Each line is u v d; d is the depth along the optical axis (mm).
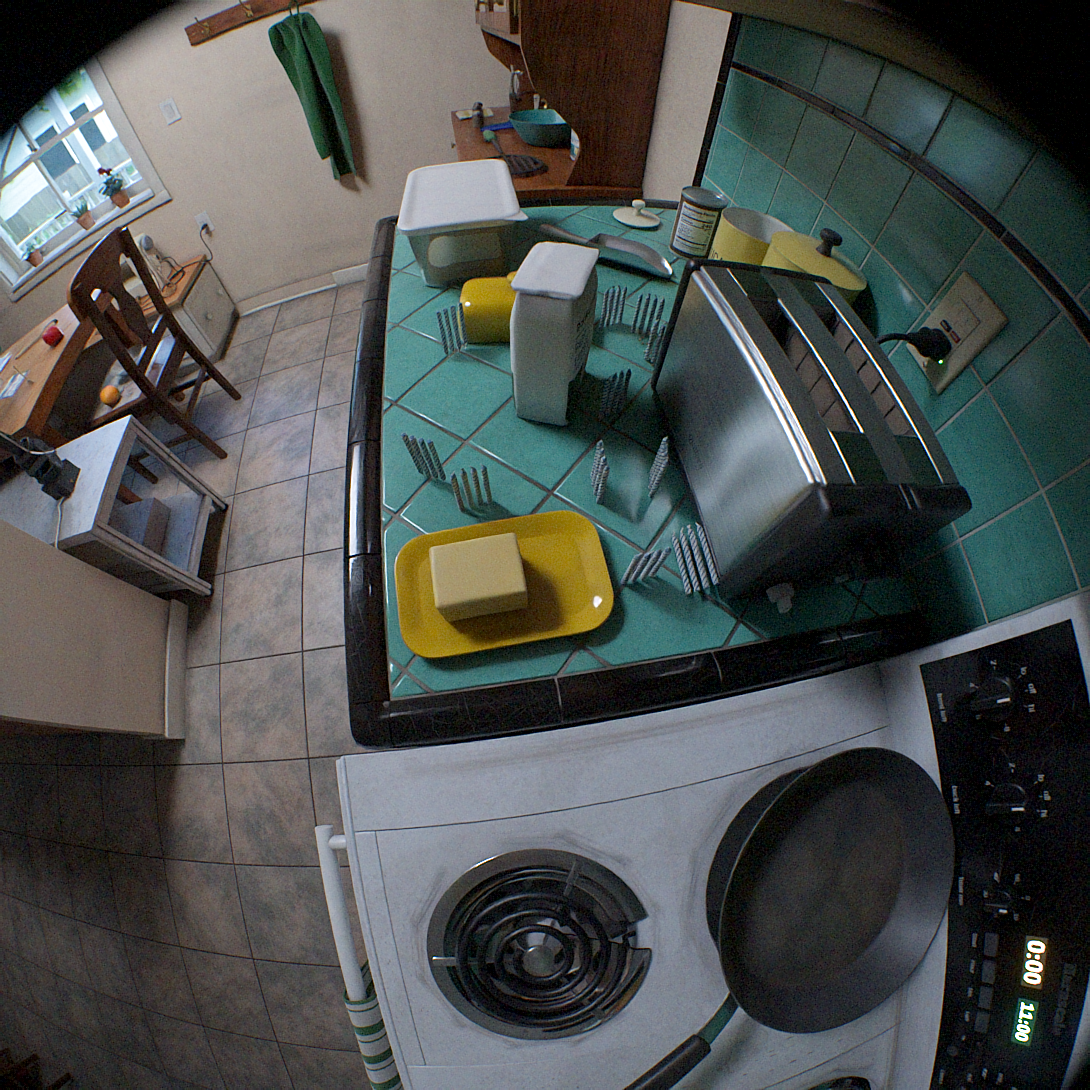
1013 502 244
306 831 1168
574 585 392
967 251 193
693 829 343
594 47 413
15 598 637
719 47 300
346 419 1565
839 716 365
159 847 1128
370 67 803
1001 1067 130
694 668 372
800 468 231
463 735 363
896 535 259
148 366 1146
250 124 879
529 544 403
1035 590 234
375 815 348
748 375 258
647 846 340
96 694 887
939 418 306
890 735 358
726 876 374
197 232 1264
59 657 770
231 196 1168
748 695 373
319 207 1385
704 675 370
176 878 1101
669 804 349
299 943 1065
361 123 1042
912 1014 258
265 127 919
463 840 343
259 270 1606
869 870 302
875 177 239
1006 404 223
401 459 439
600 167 709
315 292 1840
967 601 318
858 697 370
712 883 372
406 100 985
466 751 364
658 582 399
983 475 271
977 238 176
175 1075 845
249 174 1101
